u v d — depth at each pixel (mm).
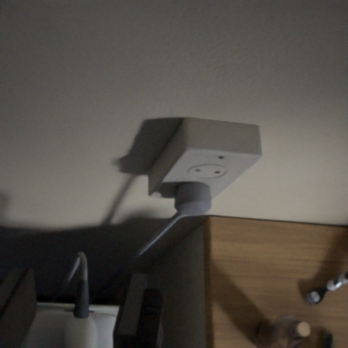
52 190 662
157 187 556
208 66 398
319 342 720
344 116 469
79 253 619
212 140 472
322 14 340
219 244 733
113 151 547
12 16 347
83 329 560
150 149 541
